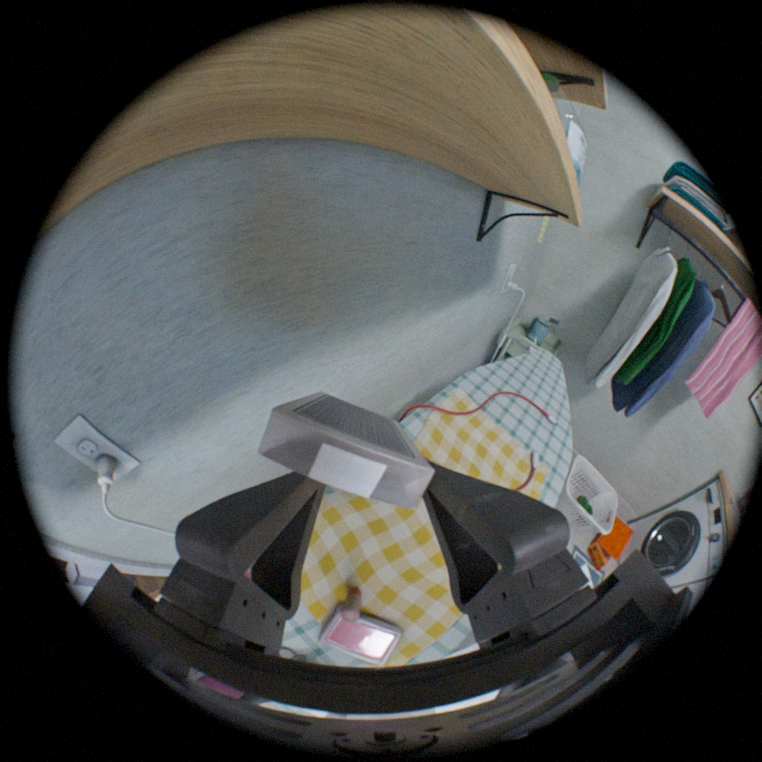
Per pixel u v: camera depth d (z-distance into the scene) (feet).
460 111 0.166
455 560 0.183
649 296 1.069
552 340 3.323
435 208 0.862
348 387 1.378
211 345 0.595
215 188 0.293
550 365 1.982
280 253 0.586
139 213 0.168
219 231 0.393
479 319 2.296
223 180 0.292
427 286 1.265
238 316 0.618
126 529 0.436
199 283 0.445
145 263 0.268
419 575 0.735
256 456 1.122
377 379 1.568
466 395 1.558
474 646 0.489
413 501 0.246
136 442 0.460
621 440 2.729
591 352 2.676
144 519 0.565
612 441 2.940
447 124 0.234
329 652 0.405
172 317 0.428
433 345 1.863
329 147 0.398
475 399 1.544
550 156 0.210
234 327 0.630
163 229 0.257
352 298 0.945
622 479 2.768
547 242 2.554
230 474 1.027
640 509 2.229
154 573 0.651
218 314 0.555
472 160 0.460
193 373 0.588
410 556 0.805
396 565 0.773
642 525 1.922
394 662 0.388
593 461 3.474
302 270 0.688
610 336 2.080
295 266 0.658
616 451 2.874
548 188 0.441
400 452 0.273
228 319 0.595
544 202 0.677
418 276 1.147
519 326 3.705
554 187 0.398
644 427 2.183
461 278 1.472
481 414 1.446
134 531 0.496
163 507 0.681
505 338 2.930
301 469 0.229
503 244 1.572
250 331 0.690
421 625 0.546
